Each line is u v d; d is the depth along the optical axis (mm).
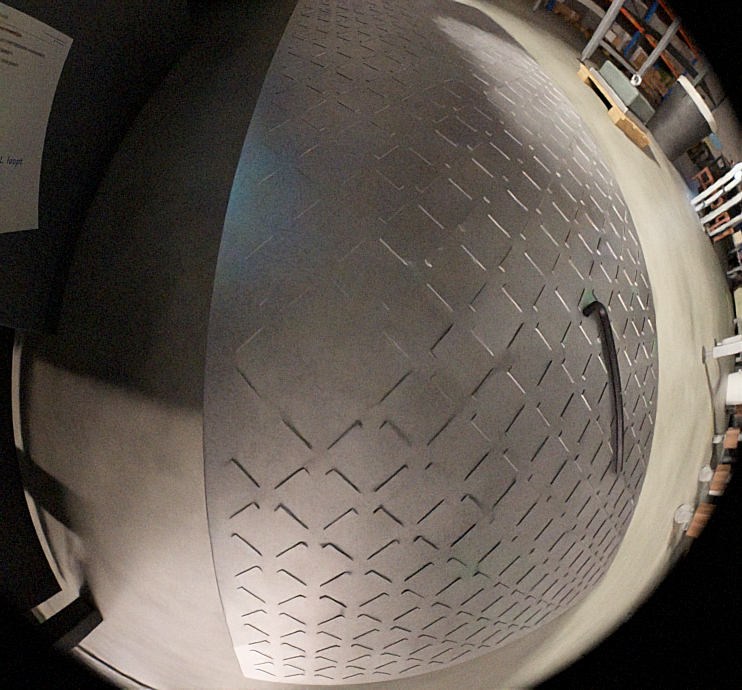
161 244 302
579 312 155
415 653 66
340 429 140
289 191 180
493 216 175
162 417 247
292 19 278
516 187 185
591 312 147
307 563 113
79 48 160
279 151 189
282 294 161
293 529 121
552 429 132
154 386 256
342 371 149
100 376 256
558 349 148
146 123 372
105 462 224
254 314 157
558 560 88
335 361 150
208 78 404
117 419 242
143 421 244
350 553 115
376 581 106
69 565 139
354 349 152
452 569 105
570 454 124
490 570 100
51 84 149
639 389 131
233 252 168
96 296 284
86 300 282
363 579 108
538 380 143
